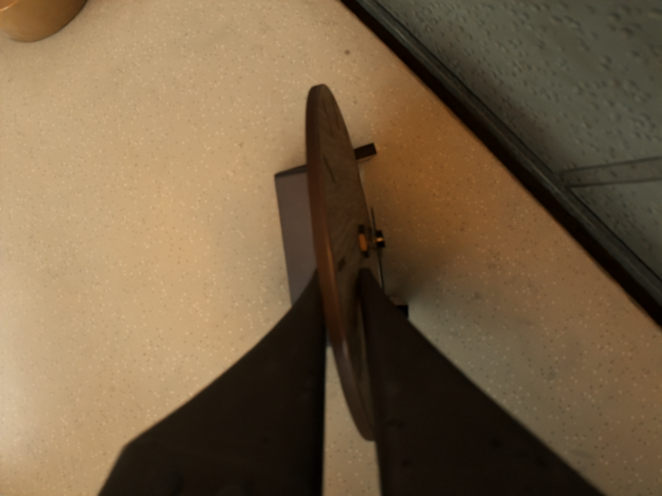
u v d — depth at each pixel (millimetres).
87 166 233
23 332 206
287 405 57
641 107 101
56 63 266
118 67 251
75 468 172
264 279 185
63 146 242
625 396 125
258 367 68
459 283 159
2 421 189
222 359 175
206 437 52
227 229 199
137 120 235
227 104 223
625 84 102
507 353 143
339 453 147
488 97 172
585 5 100
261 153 208
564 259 149
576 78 119
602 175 132
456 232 167
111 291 202
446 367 59
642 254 134
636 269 141
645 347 128
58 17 264
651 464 115
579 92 121
